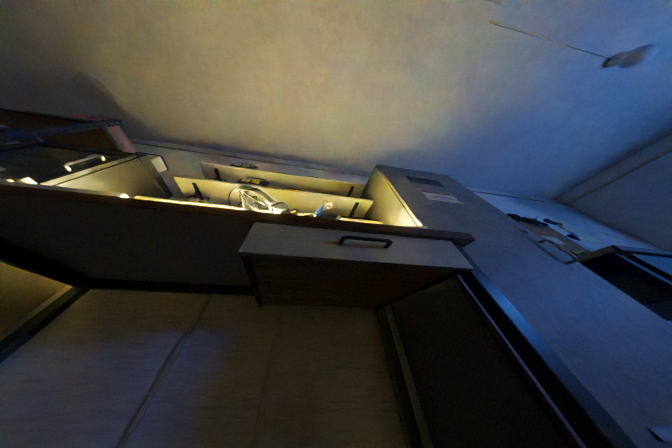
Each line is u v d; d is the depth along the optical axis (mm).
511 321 294
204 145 2010
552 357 256
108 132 1077
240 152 2080
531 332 283
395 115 1764
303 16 1247
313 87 1578
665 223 1852
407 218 785
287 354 593
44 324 527
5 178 487
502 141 1983
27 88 1577
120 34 1314
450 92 1611
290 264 350
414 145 2017
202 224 378
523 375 328
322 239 355
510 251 644
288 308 717
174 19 1256
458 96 1636
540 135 1930
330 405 512
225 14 1238
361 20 1262
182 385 496
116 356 522
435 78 1529
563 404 226
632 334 432
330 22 1270
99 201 326
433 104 1688
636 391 329
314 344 630
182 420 447
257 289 486
